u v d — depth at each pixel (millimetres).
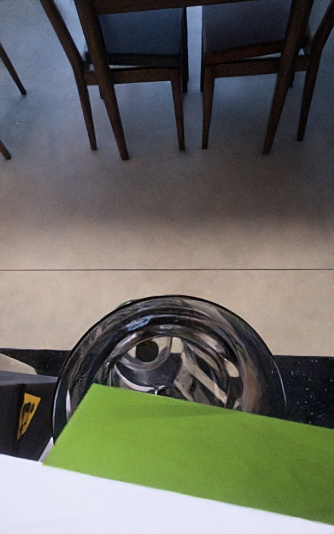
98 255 1491
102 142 1760
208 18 1342
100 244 1513
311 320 1284
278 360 376
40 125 1858
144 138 1741
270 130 1490
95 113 1852
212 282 1386
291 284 1349
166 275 1419
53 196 1650
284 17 1297
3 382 68
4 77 2058
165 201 1571
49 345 1349
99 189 1638
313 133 1642
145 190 1608
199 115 1766
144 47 1311
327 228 1431
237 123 1717
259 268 1390
